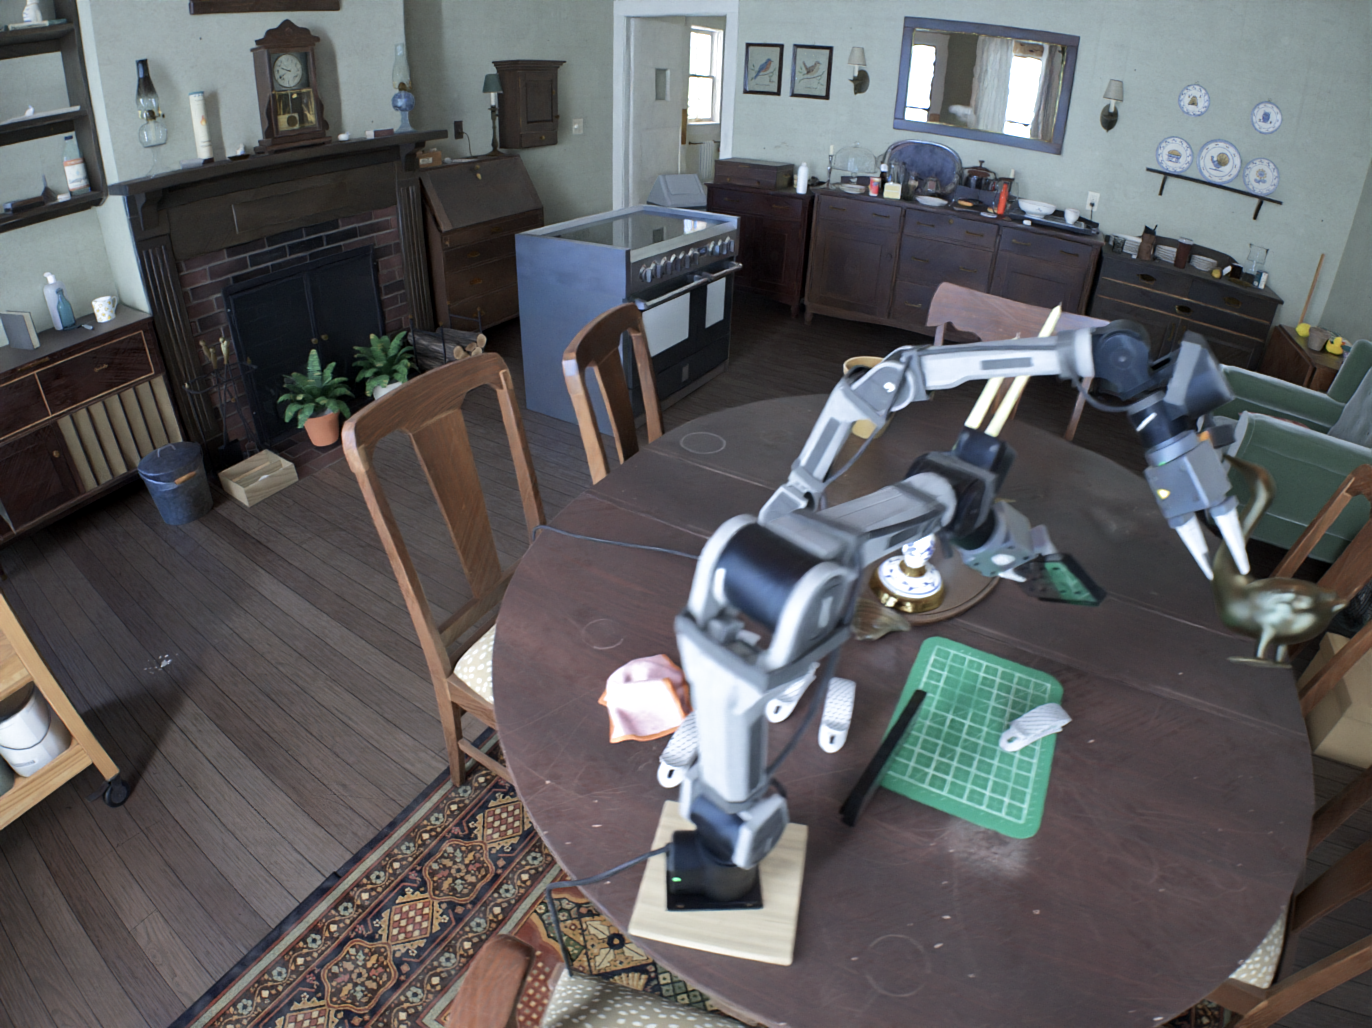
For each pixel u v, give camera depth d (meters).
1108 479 1.438
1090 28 3.286
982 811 0.740
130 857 1.251
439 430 1.239
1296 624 0.562
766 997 0.564
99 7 1.730
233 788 1.467
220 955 1.110
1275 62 2.826
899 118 4.094
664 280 2.956
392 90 2.984
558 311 2.960
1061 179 3.788
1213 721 0.837
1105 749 0.811
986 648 0.984
